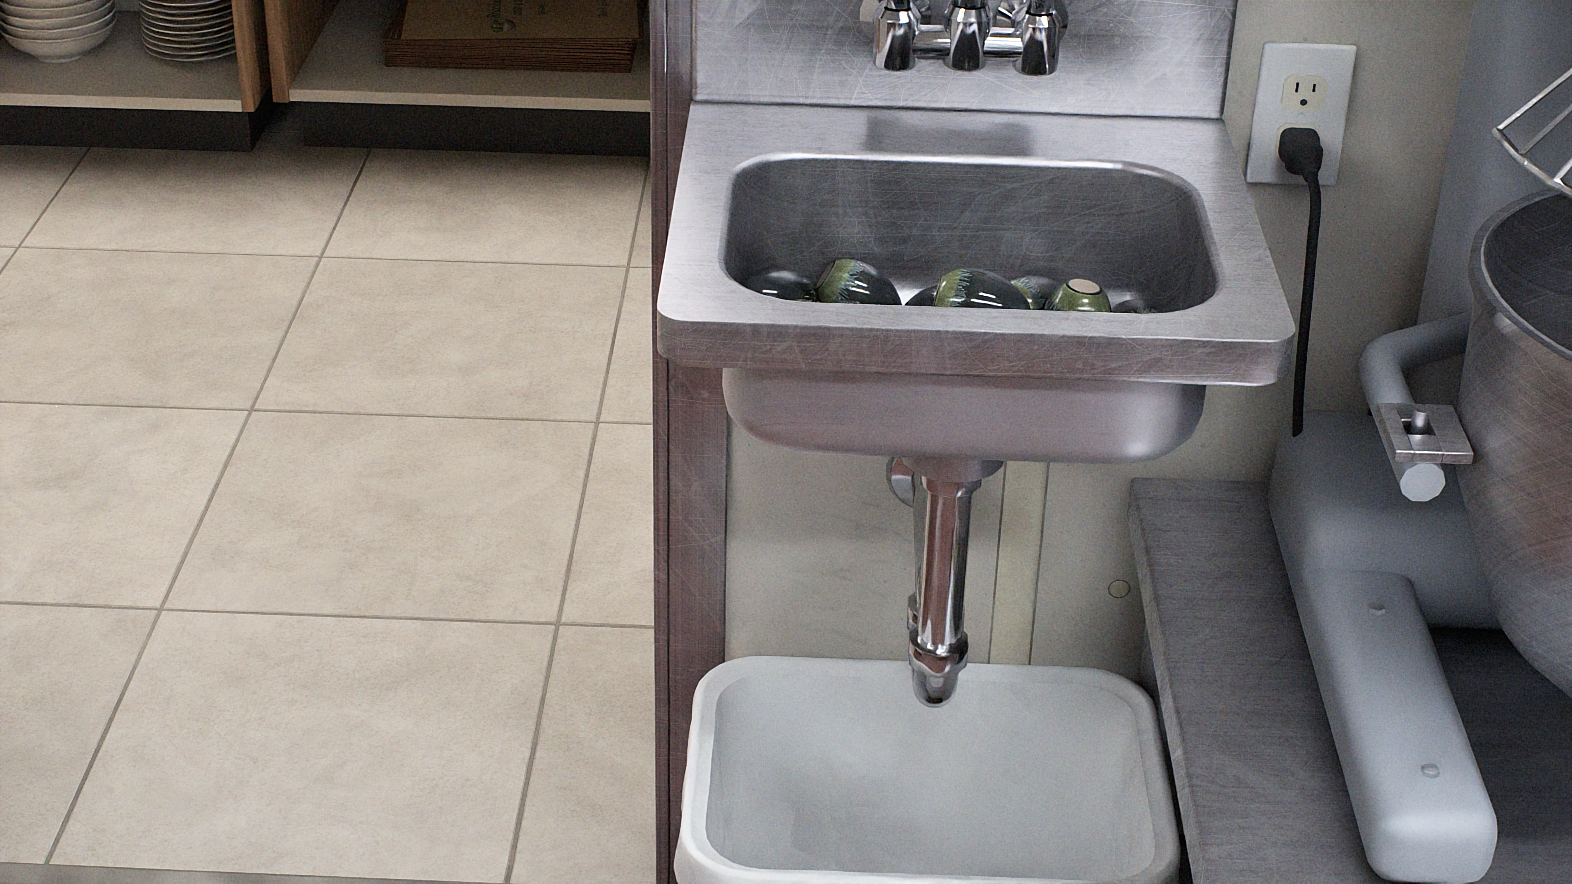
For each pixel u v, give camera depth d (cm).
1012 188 166.6
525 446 296.3
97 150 373.5
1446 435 141.5
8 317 323.4
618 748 243.6
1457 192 162.4
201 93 363.9
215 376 310.2
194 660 255.2
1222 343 142.7
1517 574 140.0
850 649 201.3
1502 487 137.7
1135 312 162.7
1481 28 157.6
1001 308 154.4
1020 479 191.6
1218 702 161.8
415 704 249.3
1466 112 160.7
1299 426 175.1
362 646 258.2
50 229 347.9
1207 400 187.6
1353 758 150.0
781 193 166.7
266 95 382.5
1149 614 174.8
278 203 357.6
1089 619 198.9
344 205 357.8
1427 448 140.1
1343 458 171.5
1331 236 179.8
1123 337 142.7
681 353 144.2
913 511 186.0
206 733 244.1
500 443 296.8
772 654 201.8
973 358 143.7
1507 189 156.4
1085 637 199.9
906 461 163.1
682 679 202.5
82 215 352.4
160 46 373.5
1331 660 158.2
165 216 352.7
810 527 194.9
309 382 309.3
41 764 238.9
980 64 163.6
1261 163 175.7
